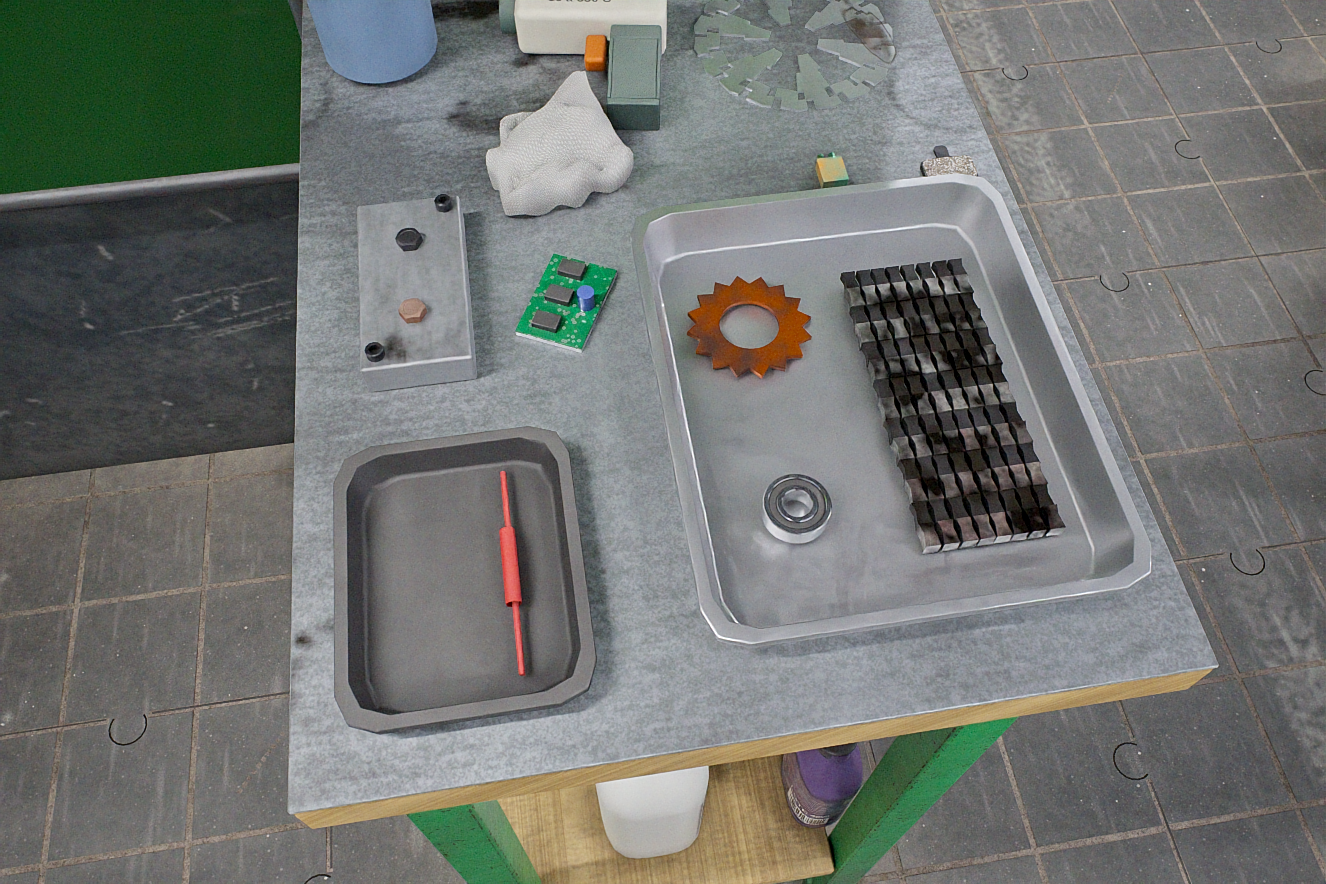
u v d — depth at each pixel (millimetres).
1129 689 530
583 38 720
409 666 514
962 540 540
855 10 760
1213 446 1589
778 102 716
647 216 623
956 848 1296
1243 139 1914
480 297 630
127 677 1395
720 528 553
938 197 646
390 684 510
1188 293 1734
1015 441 574
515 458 571
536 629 524
